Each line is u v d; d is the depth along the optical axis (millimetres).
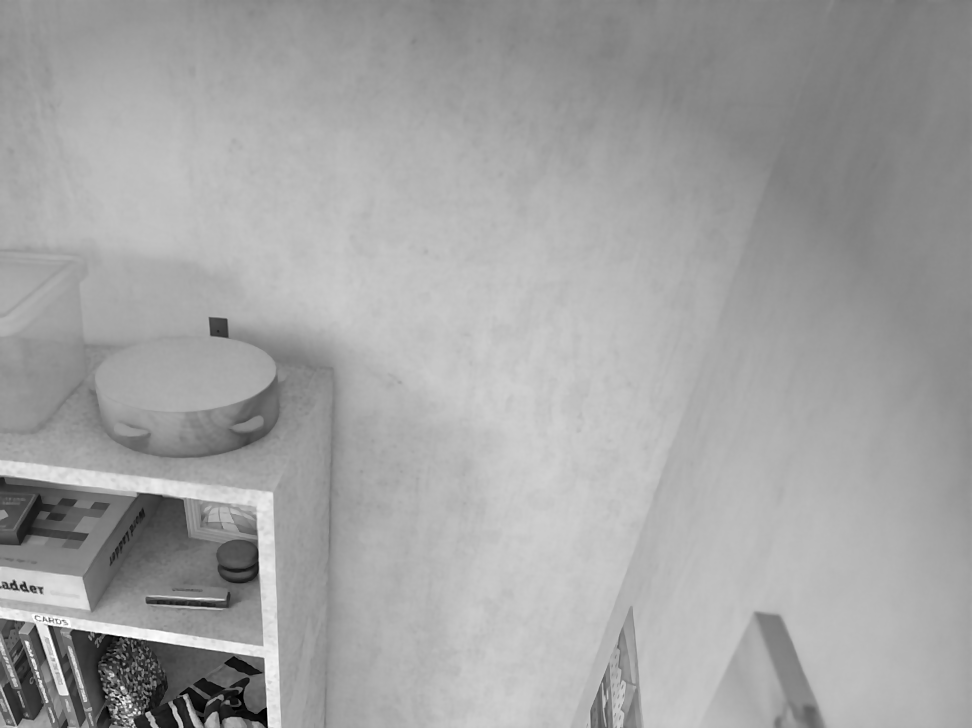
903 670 405
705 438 819
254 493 763
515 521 1070
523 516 1062
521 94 748
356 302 914
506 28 717
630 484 997
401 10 724
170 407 775
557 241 827
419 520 1102
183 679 1245
